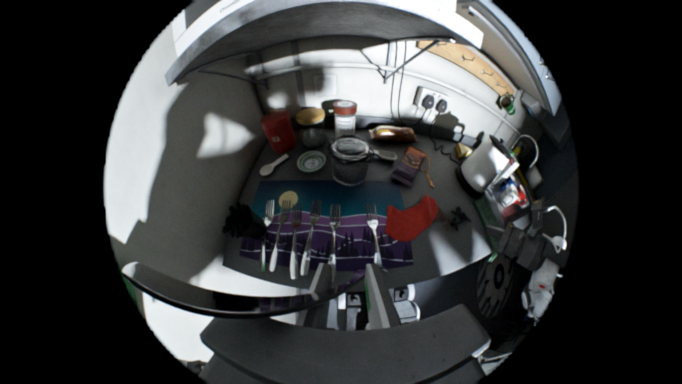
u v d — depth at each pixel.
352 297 0.715
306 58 0.318
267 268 0.256
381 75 0.372
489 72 0.179
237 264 0.250
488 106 0.331
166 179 0.110
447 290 0.784
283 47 0.267
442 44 0.177
